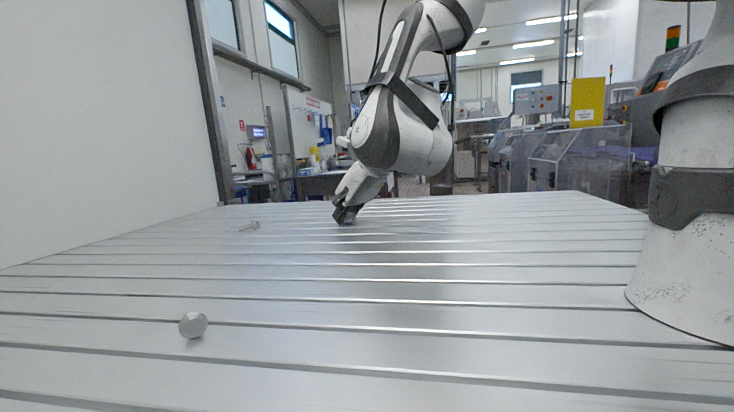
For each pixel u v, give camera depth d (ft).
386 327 1.031
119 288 1.540
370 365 0.856
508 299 1.149
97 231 2.572
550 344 0.885
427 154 1.648
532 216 2.305
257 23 21.069
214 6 17.298
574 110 5.496
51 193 2.274
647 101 7.087
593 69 32.294
